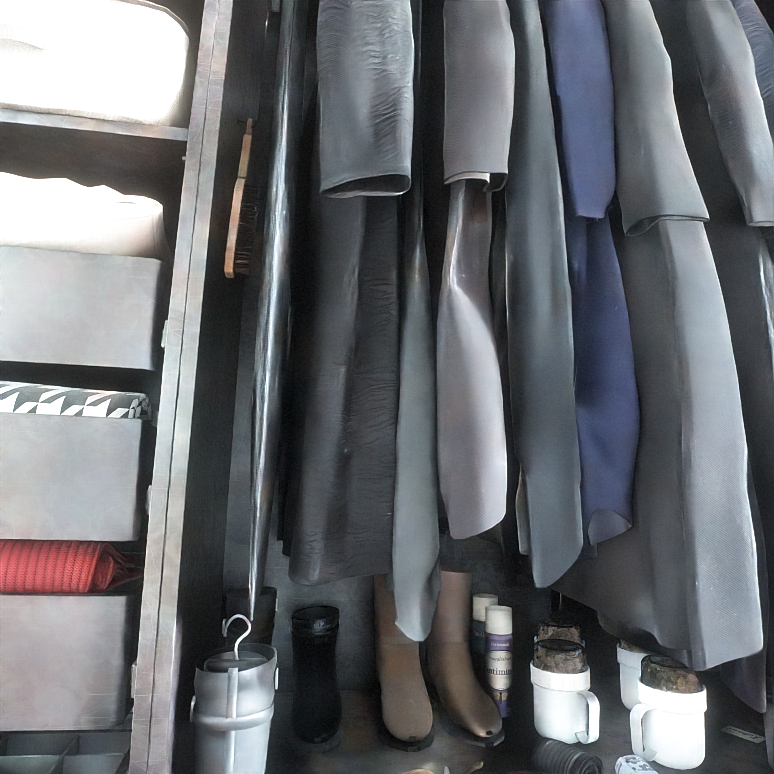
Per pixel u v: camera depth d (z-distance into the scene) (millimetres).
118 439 620
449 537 1237
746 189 817
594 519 727
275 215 656
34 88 644
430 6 992
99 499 605
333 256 753
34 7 651
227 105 758
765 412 745
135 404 661
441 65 932
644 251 803
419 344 691
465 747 892
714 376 690
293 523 855
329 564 652
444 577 1080
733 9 943
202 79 704
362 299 770
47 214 633
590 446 706
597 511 733
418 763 836
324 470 658
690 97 968
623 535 807
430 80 955
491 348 676
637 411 725
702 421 672
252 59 1077
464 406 625
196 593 743
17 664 562
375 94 721
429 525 644
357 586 1182
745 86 881
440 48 935
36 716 556
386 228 795
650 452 729
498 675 1026
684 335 699
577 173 801
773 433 730
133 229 658
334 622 1052
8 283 626
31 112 661
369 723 978
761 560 713
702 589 635
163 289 670
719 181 883
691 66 976
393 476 701
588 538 686
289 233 762
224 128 745
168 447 619
